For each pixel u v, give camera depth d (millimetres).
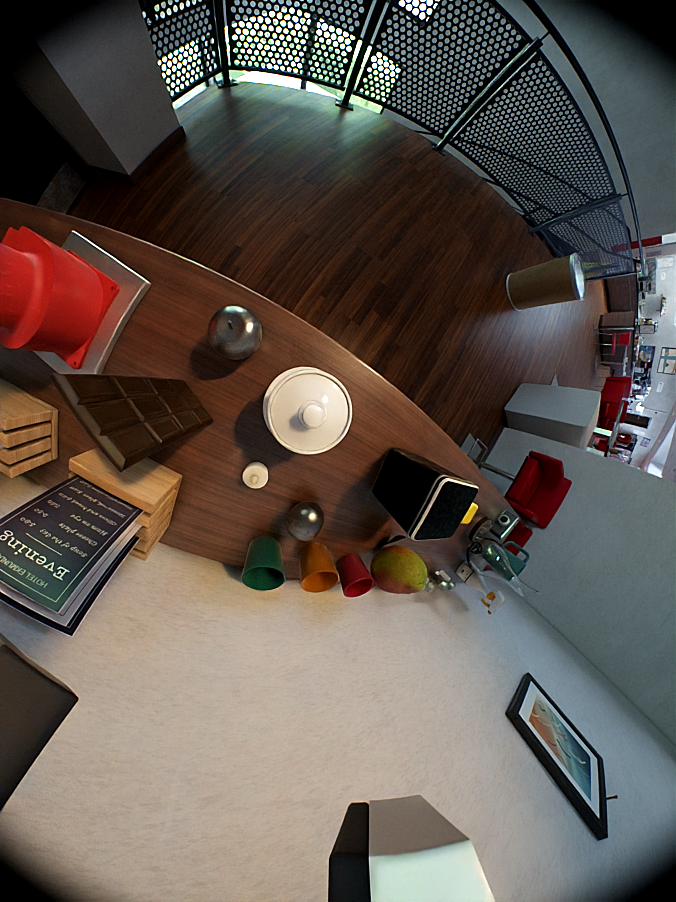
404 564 316
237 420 235
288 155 400
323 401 186
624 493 616
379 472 333
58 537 68
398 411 303
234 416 231
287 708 145
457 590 700
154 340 159
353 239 769
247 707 127
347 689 202
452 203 728
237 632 218
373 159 493
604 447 1880
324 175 521
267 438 257
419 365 1221
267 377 227
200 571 275
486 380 1466
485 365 1401
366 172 545
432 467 252
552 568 888
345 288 894
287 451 273
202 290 157
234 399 224
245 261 682
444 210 753
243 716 114
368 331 1037
